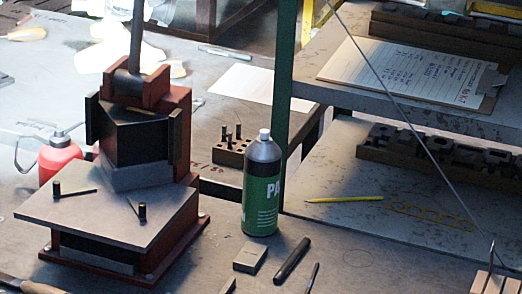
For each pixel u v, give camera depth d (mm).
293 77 2077
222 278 1947
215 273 1959
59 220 1861
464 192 2298
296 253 1999
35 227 2055
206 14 4382
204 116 2464
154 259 1924
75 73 2618
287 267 1963
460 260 2032
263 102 2534
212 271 1964
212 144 2357
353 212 2211
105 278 1930
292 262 1979
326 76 2080
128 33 2701
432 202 2258
